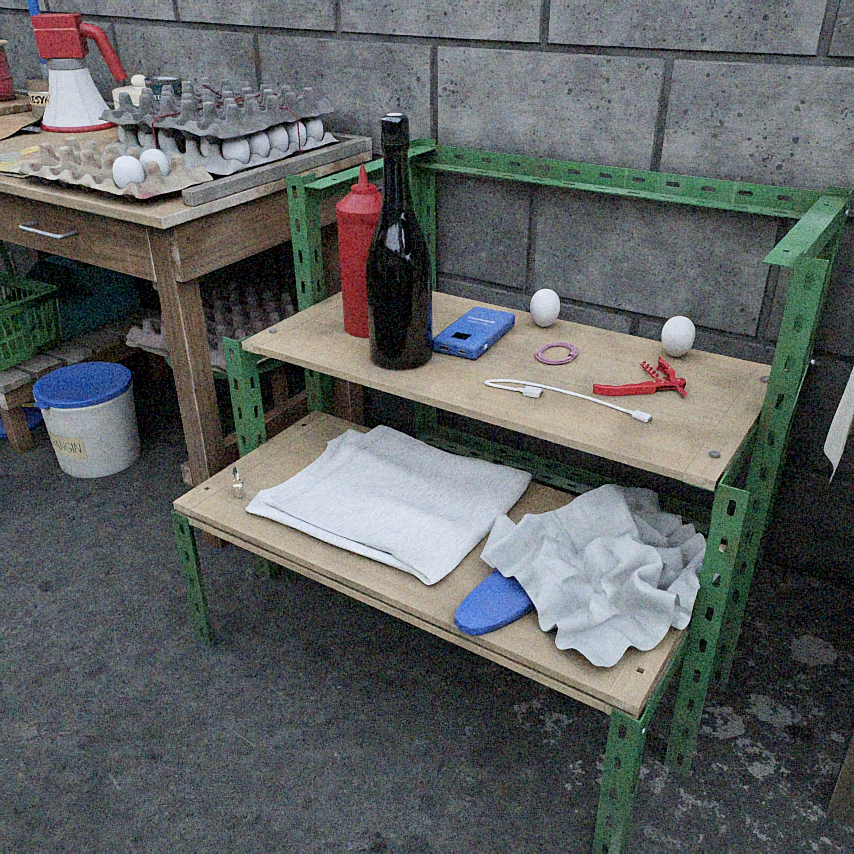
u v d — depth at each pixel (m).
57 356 1.836
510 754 1.144
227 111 1.325
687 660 1.027
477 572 1.060
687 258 1.330
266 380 2.017
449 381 1.112
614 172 1.314
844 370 1.275
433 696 1.231
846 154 1.151
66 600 1.421
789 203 1.197
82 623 1.373
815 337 1.250
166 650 1.318
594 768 1.124
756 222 1.251
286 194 1.398
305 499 1.186
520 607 0.983
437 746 1.156
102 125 1.705
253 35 1.607
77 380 1.724
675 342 1.138
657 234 1.340
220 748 1.159
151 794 1.100
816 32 1.111
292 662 1.292
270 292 1.761
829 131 1.151
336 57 1.523
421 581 1.046
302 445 1.329
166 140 1.388
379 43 1.464
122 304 2.007
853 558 1.397
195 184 1.335
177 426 1.920
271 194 1.368
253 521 1.158
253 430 1.311
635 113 1.278
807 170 1.185
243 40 1.620
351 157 1.496
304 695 1.236
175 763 1.139
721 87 1.199
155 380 2.102
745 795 1.089
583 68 1.292
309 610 1.391
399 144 1.015
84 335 1.925
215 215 1.279
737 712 1.203
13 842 1.047
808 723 1.186
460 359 1.170
